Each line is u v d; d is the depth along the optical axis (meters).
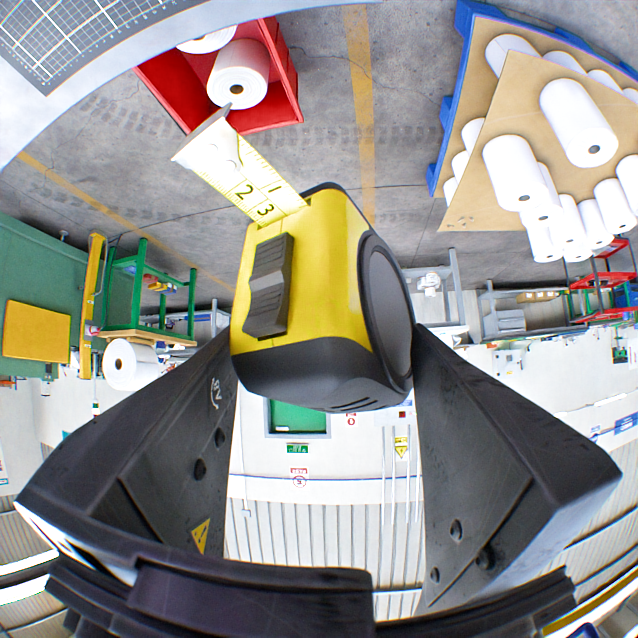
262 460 4.482
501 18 0.449
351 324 0.074
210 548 0.066
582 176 0.874
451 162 1.277
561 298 4.081
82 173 1.267
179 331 5.087
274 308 0.076
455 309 4.393
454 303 4.411
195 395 0.069
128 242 2.264
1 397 4.548
